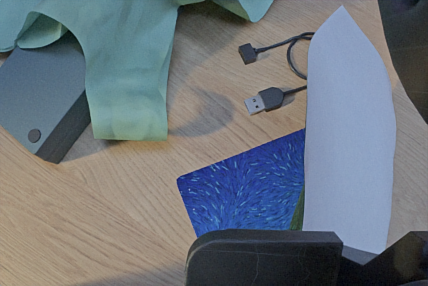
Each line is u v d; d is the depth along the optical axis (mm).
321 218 186
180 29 307
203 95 292
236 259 65
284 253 65
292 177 273
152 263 261
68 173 278
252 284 65
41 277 258
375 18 308
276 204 268
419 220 265
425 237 67
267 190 270
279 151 277
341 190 201
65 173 278
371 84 248
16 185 276
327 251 65
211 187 273
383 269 79
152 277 259
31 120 245
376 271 81
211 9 311
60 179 277
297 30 305
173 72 297
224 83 294
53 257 262
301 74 292
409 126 283
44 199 273
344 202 203
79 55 256
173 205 271
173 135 284
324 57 210
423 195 269
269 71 296
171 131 285
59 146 262
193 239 265
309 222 177
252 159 276
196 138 283
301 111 287
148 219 269
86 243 265
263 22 307
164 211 270
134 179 276
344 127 208
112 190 275
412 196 269
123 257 262
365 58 259
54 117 245
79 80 252
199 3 313
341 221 200
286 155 276
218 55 300
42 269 260
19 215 270
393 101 289
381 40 303
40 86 251
